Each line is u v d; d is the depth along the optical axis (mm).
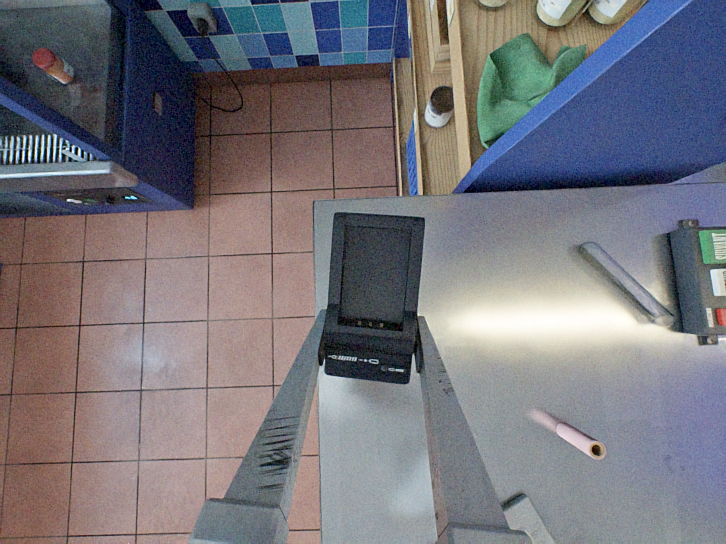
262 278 1317
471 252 424
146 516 1225
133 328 1307
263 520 87
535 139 340
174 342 1296
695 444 391
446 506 92
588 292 415
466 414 402
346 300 157
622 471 390
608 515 385
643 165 420
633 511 385
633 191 428
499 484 392
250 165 1373
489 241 425
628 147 367
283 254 1326
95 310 1319
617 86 259
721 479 386
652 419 396
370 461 398
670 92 269
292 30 1146
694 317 391
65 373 1293
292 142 1381
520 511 380
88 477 1246
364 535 389
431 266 424
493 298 417
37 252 1352
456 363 409
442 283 421
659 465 390
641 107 289
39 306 1326
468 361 409
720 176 685
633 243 421
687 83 258
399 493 393
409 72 1253
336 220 146
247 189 1362
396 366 152
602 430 396
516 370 406
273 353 1282
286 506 100
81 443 1261
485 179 447
